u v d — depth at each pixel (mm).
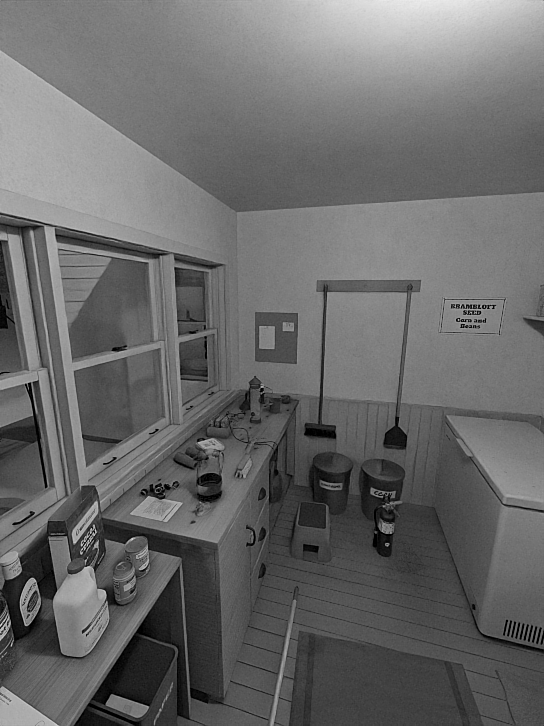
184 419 2048
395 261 2390
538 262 2160
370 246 2414
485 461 1767
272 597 1881
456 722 1328
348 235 2439
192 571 1254
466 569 1873
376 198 2233
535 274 2178
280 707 1380
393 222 2340
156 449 1663
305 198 2242
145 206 1525
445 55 901
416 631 1695
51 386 1167
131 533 1300
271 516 2351
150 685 1316
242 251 2681
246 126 1287
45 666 836
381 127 1289
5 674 818
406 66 945
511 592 1557
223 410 2523
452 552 2128
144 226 1527
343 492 2558
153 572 1120
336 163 1644
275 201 2318
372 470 2488
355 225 2412
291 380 2801
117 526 1296
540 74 976
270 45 869
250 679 1480
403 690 1435
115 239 1337
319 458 2666
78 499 1129
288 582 1980
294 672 1508
